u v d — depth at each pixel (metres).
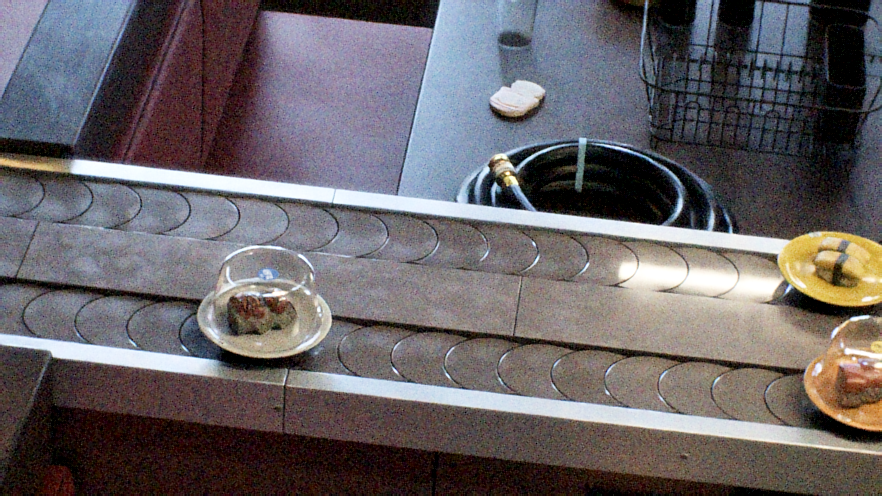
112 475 2.973
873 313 3.042
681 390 2.896
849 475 2.839
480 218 3.148
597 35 4.164
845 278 3.039
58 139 3.206
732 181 3.831
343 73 4.560
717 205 3.691
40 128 3.225
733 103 4.016
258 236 3.094
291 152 4.340
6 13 4.663
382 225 3.130
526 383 2.890
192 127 3.908
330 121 4.425
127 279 2.998
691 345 2.961
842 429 2.855
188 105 3.845
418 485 2.930
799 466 2.840
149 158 3.568
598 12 4.227
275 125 4.404
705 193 3.713
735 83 4.067
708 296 3.050
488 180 3.709
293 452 2.923
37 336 2.906
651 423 2.837
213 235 3.090
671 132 3.855
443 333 2.957
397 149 4.366
